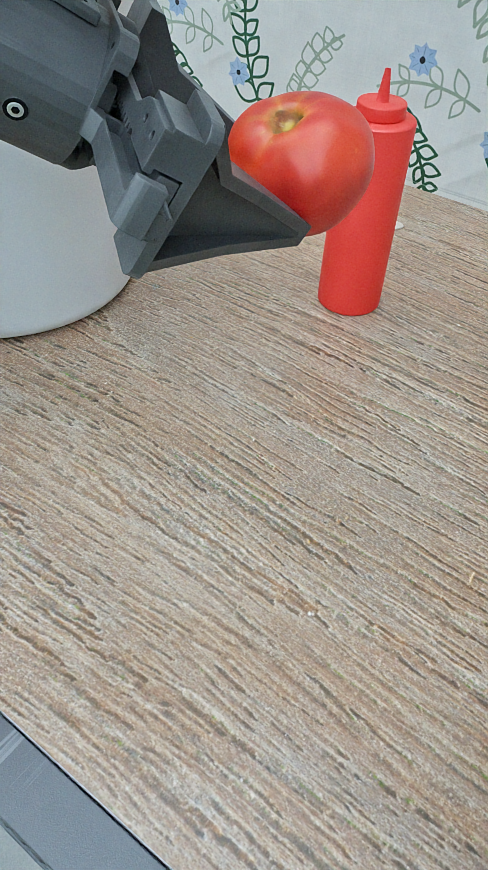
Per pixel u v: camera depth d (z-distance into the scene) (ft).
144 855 0.966
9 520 1.369
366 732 1.092
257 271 2.086
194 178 0.707
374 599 1.269
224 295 1.984
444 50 2.231
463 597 1.280
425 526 1.398
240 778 1.035
